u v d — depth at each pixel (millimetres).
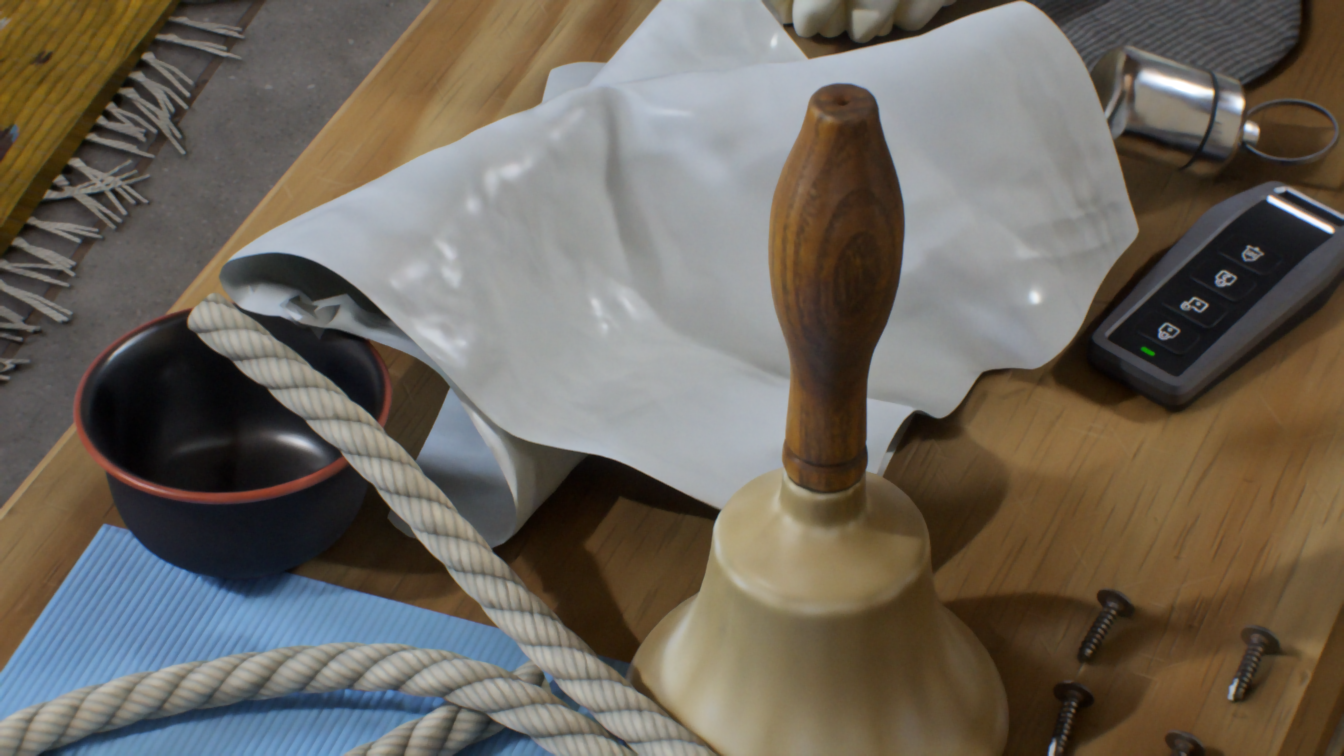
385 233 745
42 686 727
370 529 764
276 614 741
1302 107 850
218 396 773
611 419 748
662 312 787
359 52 1817
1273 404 787
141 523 733
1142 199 843
